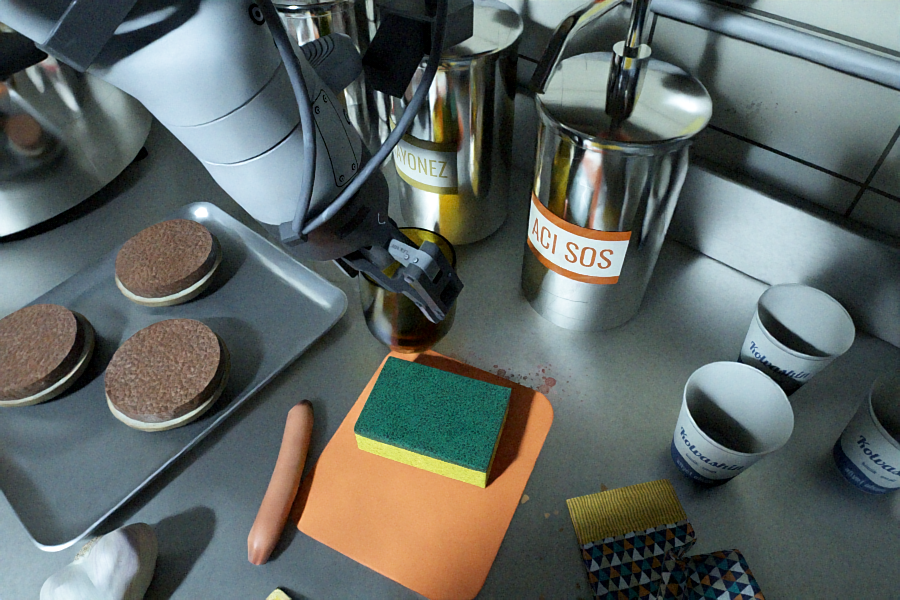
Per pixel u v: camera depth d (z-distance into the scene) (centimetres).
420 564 38.5
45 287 55.8
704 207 53.1
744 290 53.4
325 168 28.3
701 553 38.7
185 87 22.0
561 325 50.1
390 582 38.1
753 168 49.4
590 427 44.9
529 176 64.8
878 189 43.7
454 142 48.0
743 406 41.1
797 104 43.9
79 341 47.4
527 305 52.9
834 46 39.0
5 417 46.1
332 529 40.1
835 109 42.3
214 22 21.4
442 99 45.0
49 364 45.3
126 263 52.3
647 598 36.5
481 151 49.4
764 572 37.7
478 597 37.3
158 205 63.3
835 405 45.5
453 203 53.0
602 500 40.9
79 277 54.1
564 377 47.9
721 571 37.2
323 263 56.9
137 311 53.0
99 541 35.6
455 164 49.7
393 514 40.7
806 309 44.7
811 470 42.1
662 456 43.2
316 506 41.2
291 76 23.5
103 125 59.6
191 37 21.3
